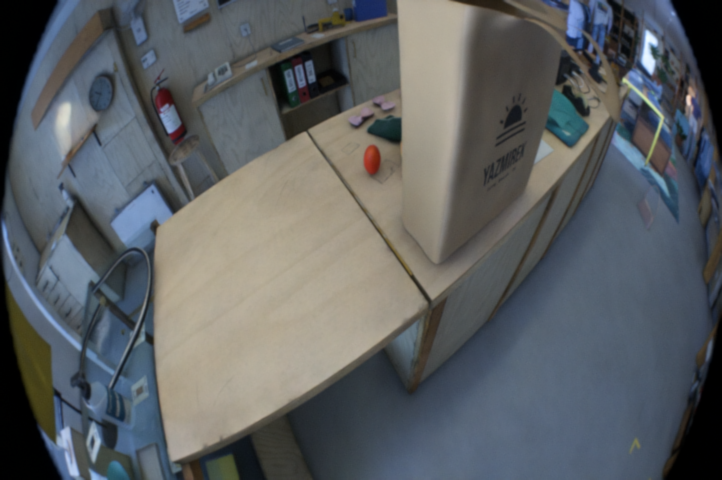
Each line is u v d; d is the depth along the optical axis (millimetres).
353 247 530
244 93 1572
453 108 272
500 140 367
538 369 1116
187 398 376
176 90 1515
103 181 1336
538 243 1032
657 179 1701
